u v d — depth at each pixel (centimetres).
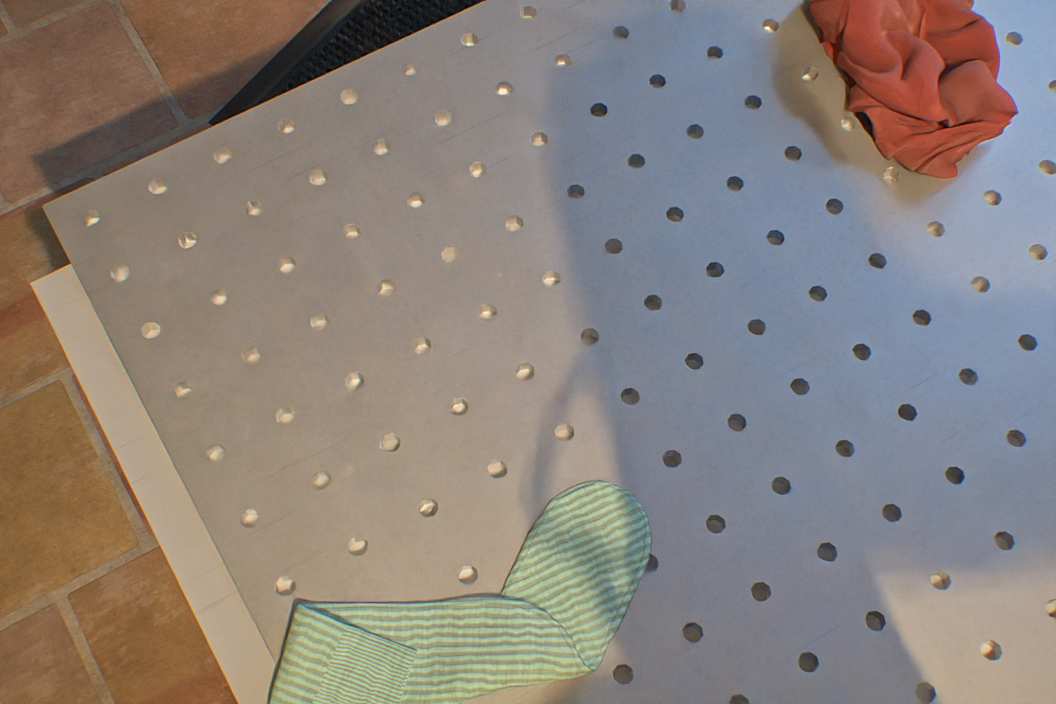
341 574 81.6
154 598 152.2
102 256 90.3
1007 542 84.0
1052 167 94.6
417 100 95.6
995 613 81.1
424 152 93.9
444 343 88.0
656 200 92.5
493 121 95.0
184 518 83.3
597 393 86.6
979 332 88.7
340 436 85.3
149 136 177.2
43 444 159.5
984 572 82.1
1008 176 93.6
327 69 180.7
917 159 92.5
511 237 91.2
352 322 88.5
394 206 92.1
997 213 92.4
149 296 89.1
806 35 98.3
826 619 80.8
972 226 92.0
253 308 88.8
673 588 81.5
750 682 79.3
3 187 173.8
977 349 88.2
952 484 84.4
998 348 88.2
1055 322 89.1
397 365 87.3
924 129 92.8
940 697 79.0
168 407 85.9
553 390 86.7
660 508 83.5
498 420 85.8
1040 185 93.3
